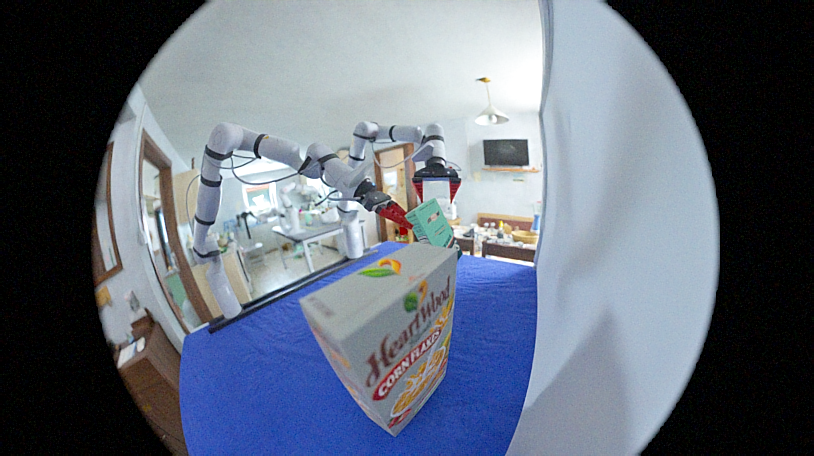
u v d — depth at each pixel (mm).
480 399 259
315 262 3129
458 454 152
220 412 127
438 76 975
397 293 146
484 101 1351
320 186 4318
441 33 486
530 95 1003
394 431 192
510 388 263
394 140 683
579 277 194
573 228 255
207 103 424
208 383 181
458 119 1914
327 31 385
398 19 382
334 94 1105
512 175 1793
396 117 1896
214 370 233
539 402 156
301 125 1580
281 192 1756
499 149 1678
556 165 396
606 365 61
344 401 274
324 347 144
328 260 3189
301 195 4438
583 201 201
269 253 3840
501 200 1978
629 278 68
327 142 2550
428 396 277
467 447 163
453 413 241
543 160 579
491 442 160
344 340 100
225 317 442
